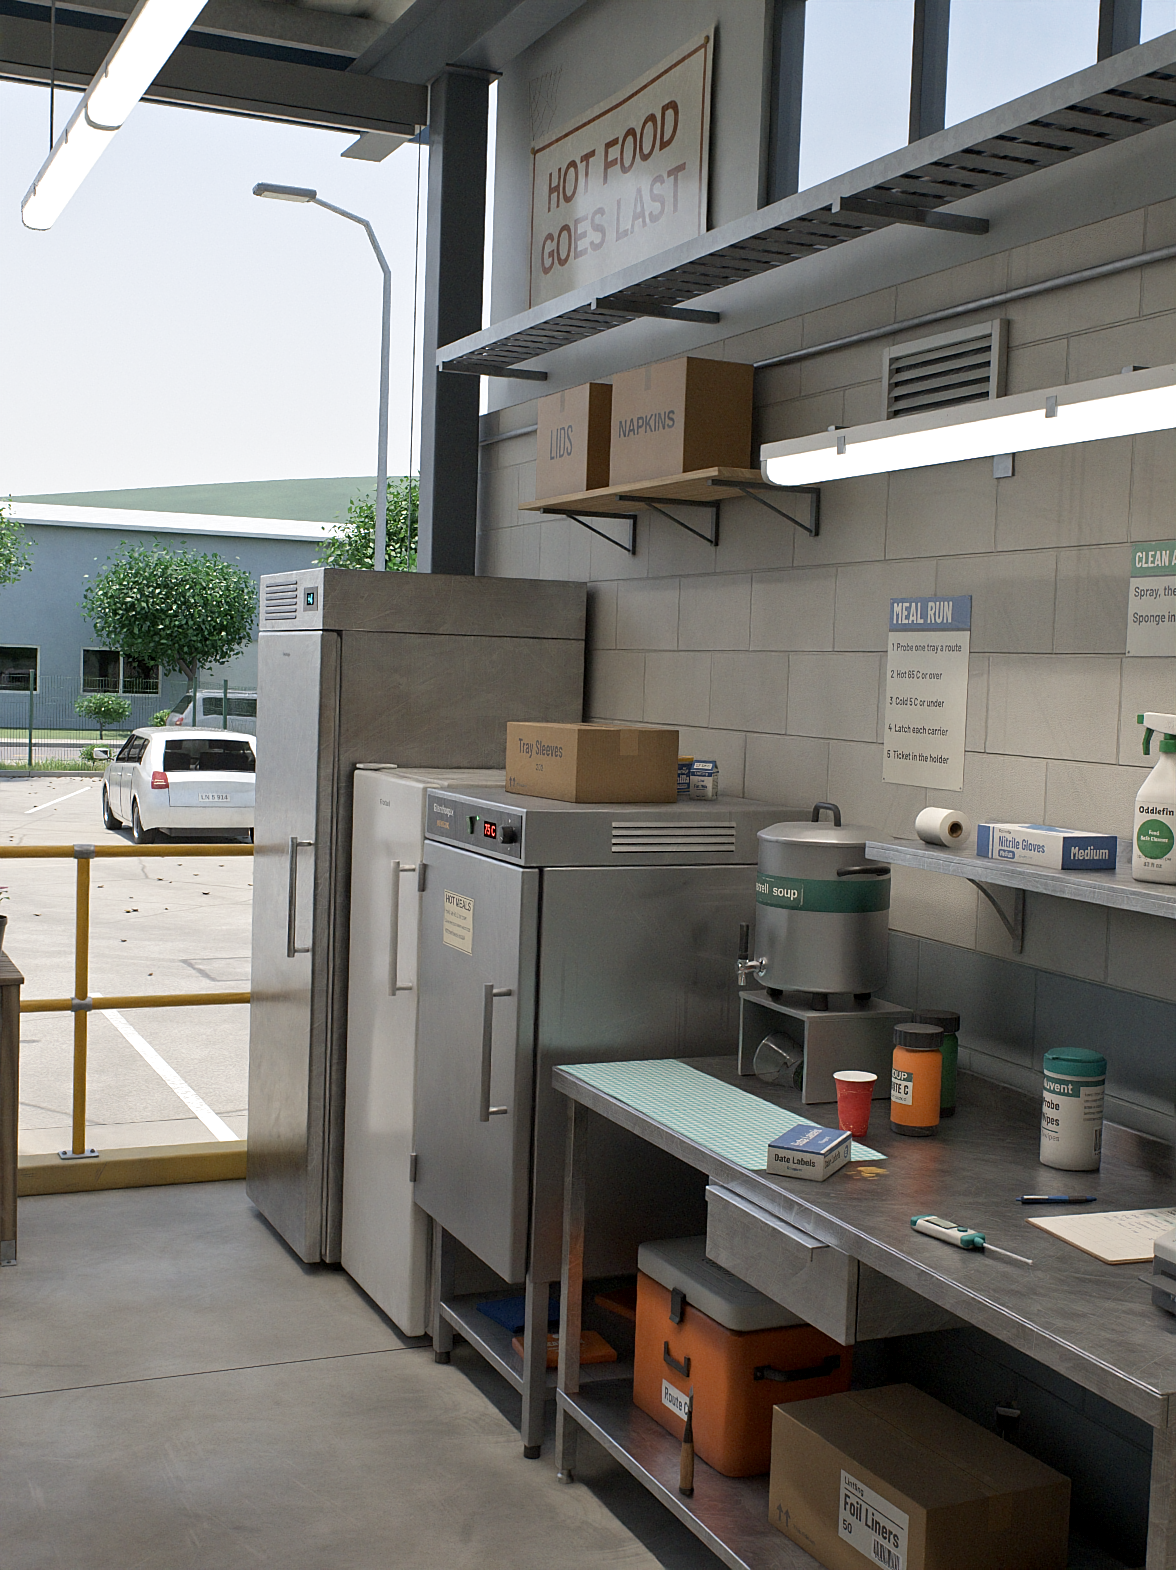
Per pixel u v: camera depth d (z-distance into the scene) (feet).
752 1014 12.900
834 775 14.032
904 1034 11.354
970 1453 10.556
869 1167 10.604
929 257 13.383
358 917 16.845
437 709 17.464
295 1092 17.669
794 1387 11.928
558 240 19.436
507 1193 13.359
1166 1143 10.615
